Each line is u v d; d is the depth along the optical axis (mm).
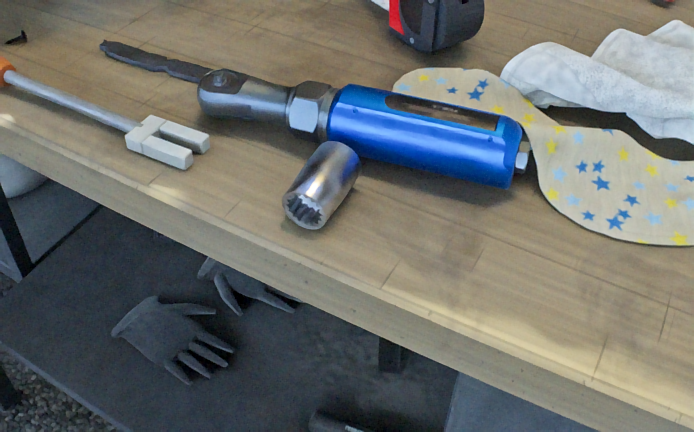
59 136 465
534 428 410
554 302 368
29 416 1270
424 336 374
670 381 330
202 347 1131
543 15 612
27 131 471
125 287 1242
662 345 347
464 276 381
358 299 384
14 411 1275
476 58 551
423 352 383
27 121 478
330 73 528
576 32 591
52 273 1260
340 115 428
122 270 1272
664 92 451
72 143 459
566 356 342
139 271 1272
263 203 420
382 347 1156
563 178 435
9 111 487
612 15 621
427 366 1138
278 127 476
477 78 511
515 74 490
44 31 575
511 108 492
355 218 413
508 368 355
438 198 427
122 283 1249
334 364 1137
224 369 1122
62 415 1277
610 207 420
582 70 473
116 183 441
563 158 437
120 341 1154
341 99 428
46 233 1447
